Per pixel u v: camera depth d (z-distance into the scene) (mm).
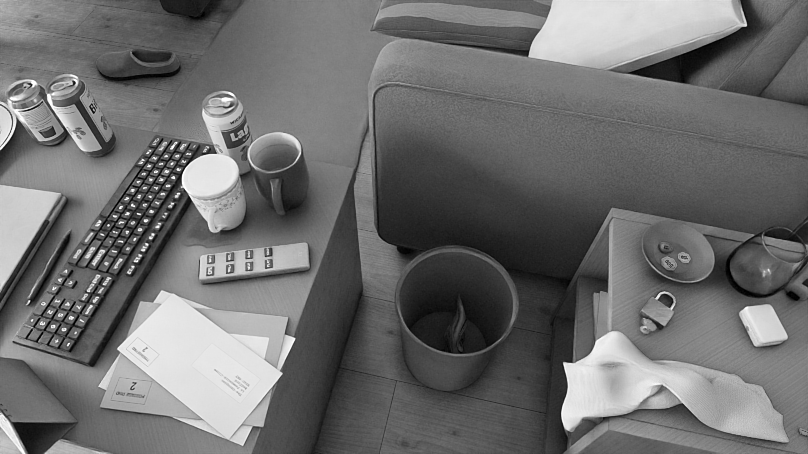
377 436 1155
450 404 1197
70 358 757
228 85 1754
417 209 1162
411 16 1134
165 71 1761
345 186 961
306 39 1896
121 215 899
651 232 898
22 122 947
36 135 971
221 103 862
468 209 1124
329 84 1766
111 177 963
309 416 1027
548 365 1251
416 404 1195
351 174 977
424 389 1214
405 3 1137
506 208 1099
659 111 874
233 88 1747
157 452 704
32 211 892
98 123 939
